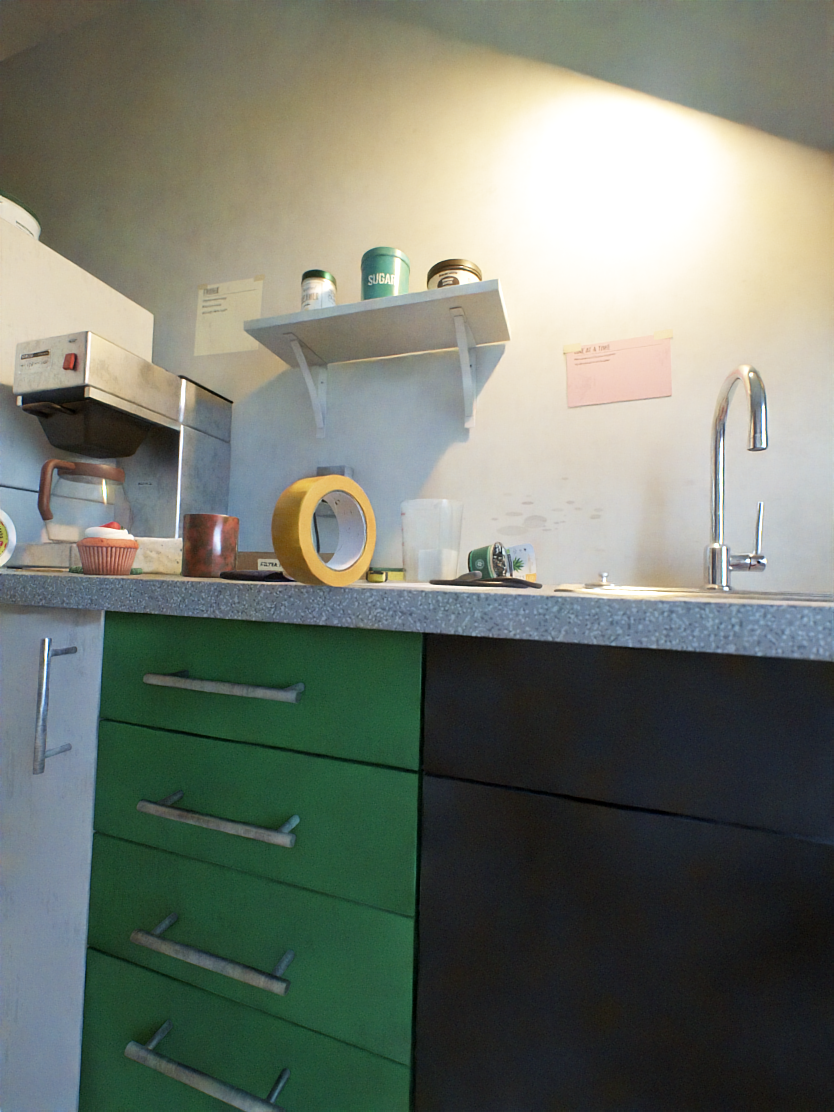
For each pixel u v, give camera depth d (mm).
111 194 1474
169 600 538
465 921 457
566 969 427
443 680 475
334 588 473
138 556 871
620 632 389
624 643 388
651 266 975
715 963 391
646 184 985
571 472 1006
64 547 813
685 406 943
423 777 477
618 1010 412
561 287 1030
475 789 460
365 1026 484
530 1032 434
